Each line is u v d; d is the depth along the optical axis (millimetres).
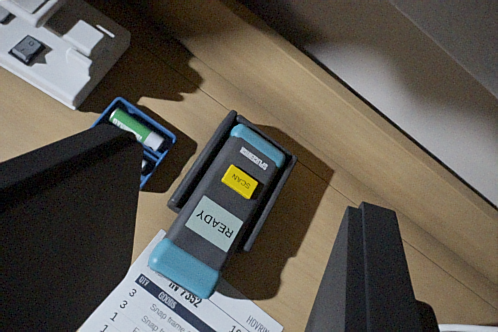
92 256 61
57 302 55
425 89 340
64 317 58
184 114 378
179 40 390
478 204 385
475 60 169
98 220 59
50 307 53
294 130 424
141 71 372
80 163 53
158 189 347
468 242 441
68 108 334
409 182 401
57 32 300
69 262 55
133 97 361
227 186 337
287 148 417
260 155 359
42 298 51
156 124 351
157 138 341
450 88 327
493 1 146
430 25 166
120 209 66
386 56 331
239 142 354
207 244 316
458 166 399
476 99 323
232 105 403
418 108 361
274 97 393
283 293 370
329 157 434
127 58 369
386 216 56
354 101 354
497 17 150
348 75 369
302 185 412
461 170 402
